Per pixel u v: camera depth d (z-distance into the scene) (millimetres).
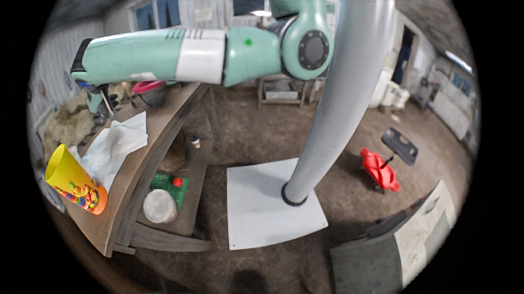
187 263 419
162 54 117
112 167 170
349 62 183
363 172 926
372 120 1602
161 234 224
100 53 82
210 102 849
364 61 163
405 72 2089
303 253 499
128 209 144
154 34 112
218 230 643
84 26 677
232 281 364
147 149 229
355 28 148
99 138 230
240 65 148
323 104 272
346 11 149
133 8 1274
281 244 568
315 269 391
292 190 505
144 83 371
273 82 2162
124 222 120
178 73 139
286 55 151
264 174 716
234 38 134
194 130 1483
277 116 1721
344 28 167
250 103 2023
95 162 164
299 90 2355
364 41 147
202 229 635
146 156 218
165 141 319
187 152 959
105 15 1053
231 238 425
